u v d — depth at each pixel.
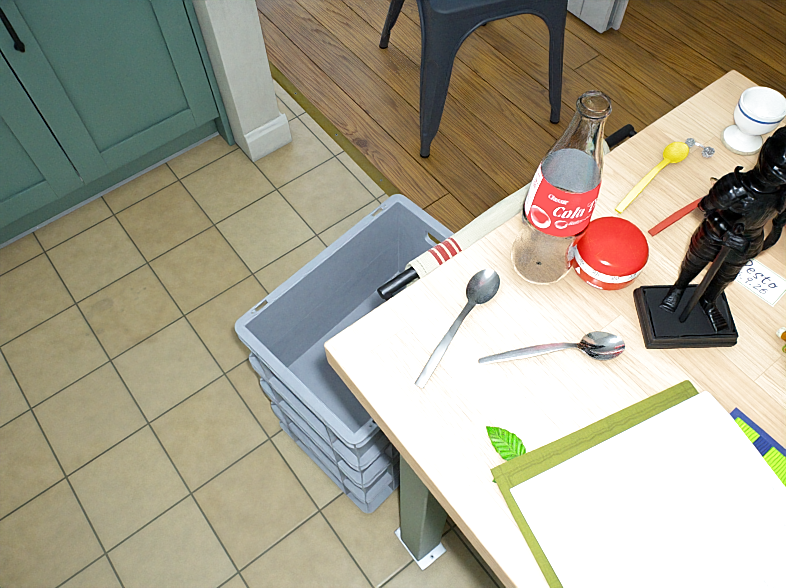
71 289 1.700
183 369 1.584
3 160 1.534
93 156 1.671
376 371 0.599
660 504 0.530
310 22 2.225
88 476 1.456
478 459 0.557
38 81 1.448
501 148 1.932
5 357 1.604
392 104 2.027
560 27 1.707
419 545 1.200
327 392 1.294
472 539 0.545
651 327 0.600
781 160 0.437
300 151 1.932
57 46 1.428
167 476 1.454
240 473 1.456
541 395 0.586
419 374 0.597
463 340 0.614
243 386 1.560
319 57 2.137
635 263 0.608
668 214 0.685
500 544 0.523
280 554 1.370
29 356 1.605
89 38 1.460
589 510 0.530
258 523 1.402
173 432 1.505
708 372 0.595
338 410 1.275
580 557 0.513
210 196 1.850
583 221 0.558
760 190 0.465
